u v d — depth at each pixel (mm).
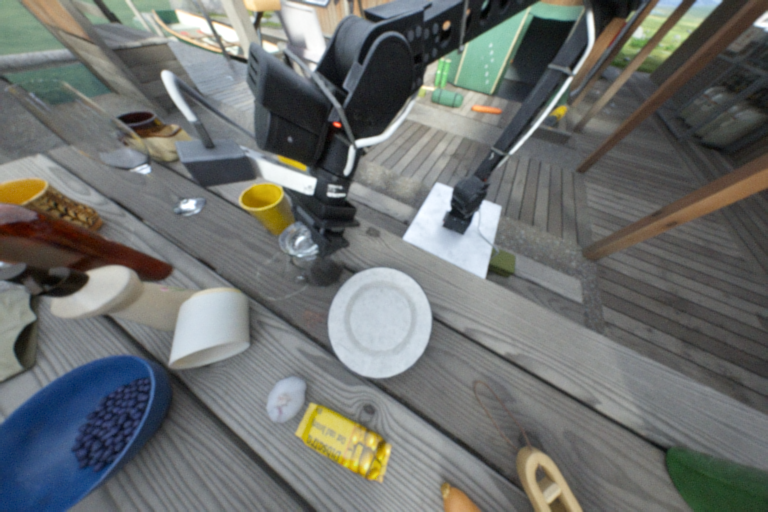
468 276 393
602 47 3199
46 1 1482
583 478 241
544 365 309
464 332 333
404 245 426
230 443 238
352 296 338
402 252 415
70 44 1897
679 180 2084
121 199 441
